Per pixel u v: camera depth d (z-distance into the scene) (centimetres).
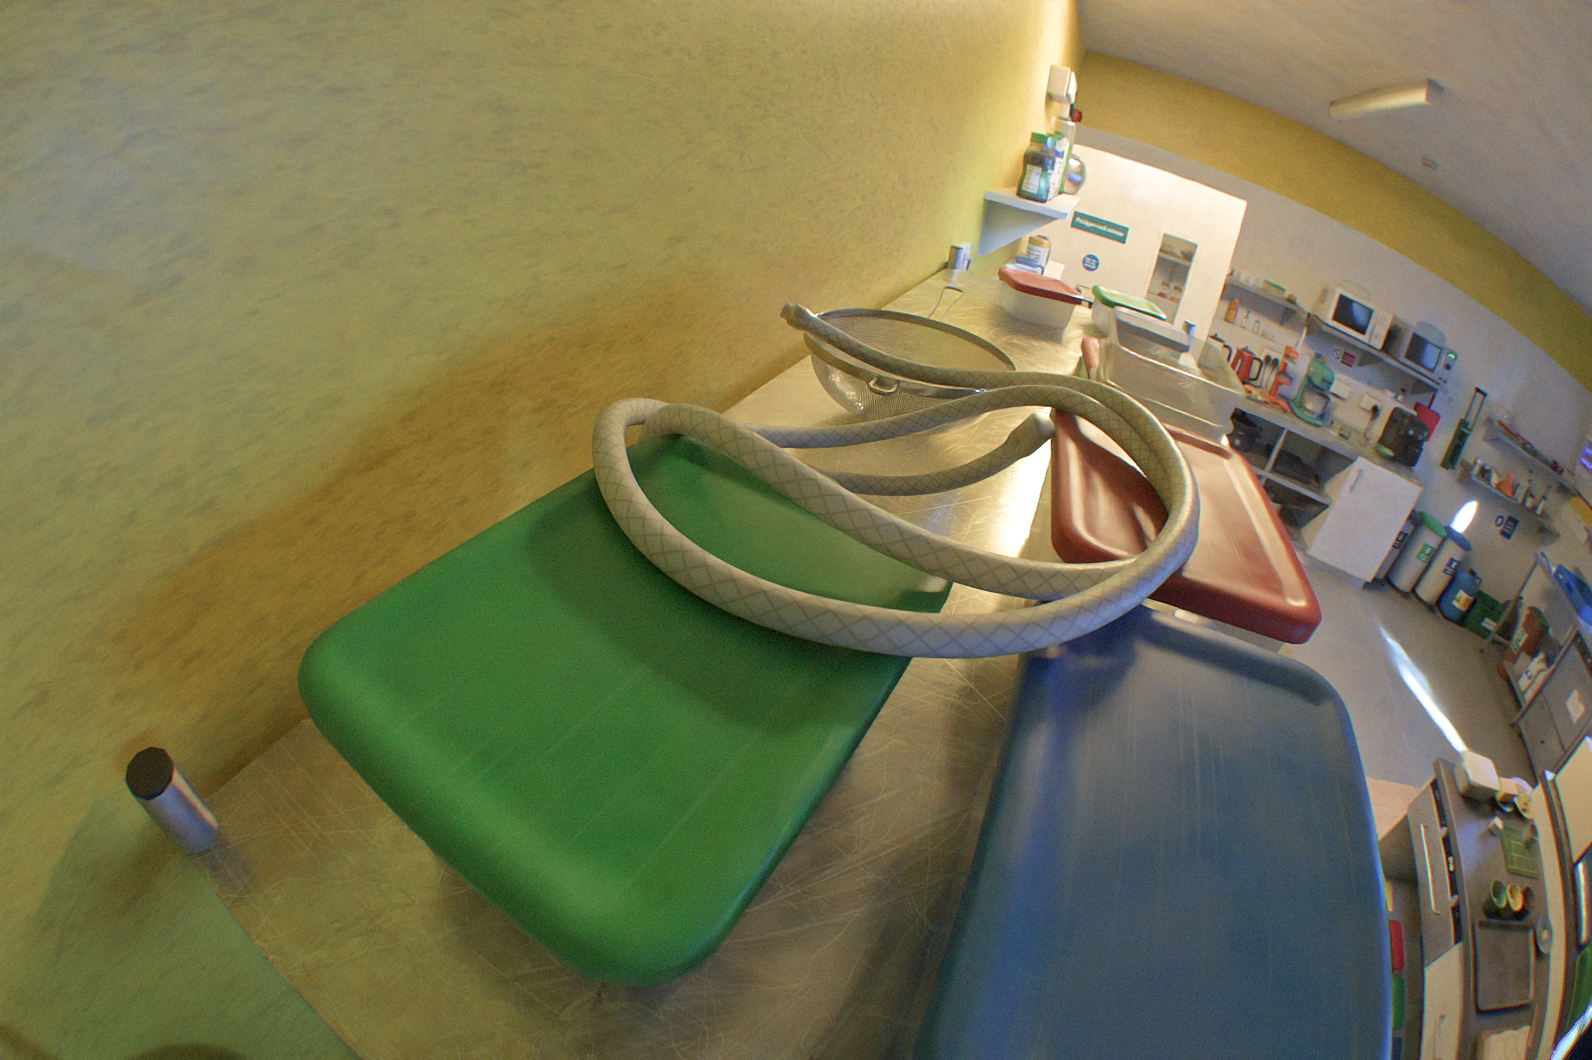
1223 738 18.4
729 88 40.2
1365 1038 8.3
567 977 18.8
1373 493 307.6
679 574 21.6
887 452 53.0
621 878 13.6
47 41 7.0
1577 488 226.6
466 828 13.6
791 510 27.0
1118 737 18.4
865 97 60.8
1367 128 210.5
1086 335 94.9
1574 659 169.6
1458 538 301.0
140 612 17.4
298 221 19.2
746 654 20.1
